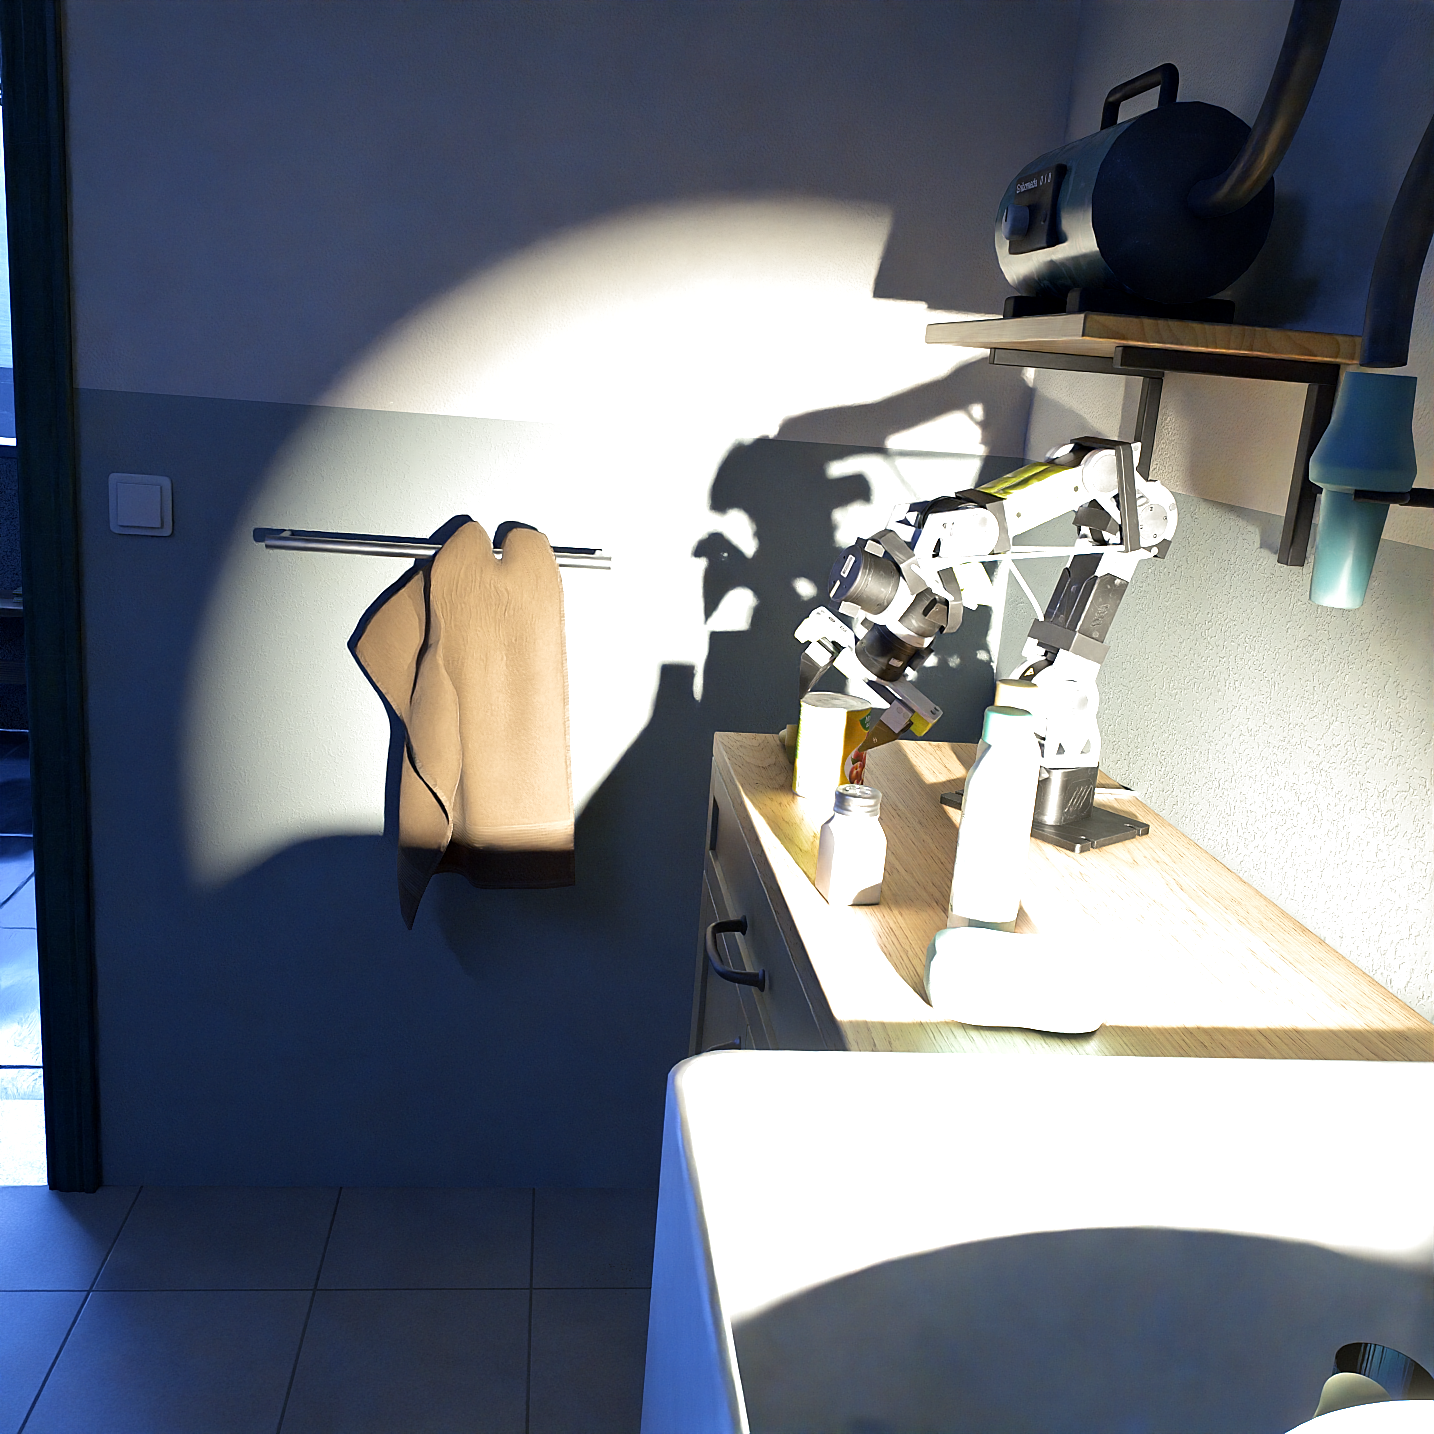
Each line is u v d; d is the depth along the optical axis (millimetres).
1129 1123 908
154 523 1891
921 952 1094
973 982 958
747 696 2061
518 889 2096
